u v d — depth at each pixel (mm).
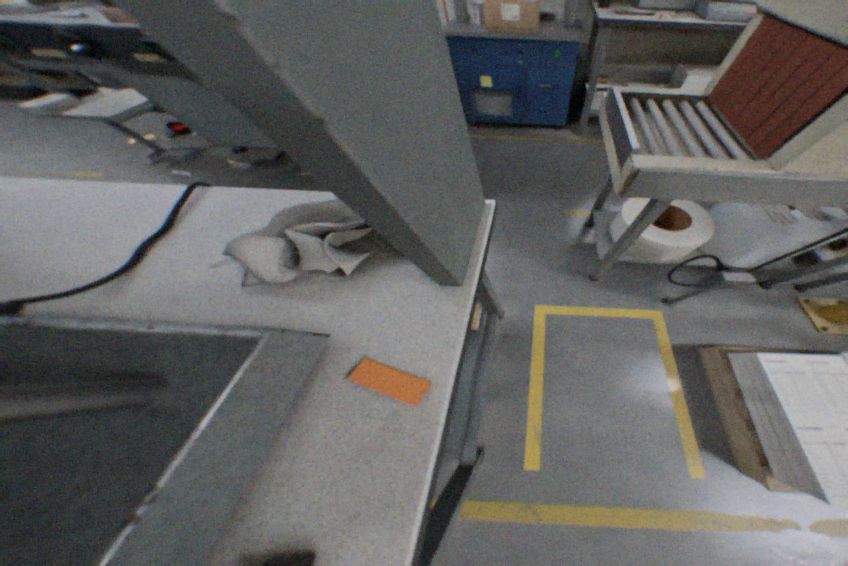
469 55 1678
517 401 943
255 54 73
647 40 2004
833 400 743
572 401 948
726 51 2050
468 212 306
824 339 1123
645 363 1039
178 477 147
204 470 159
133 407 155
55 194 388
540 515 761
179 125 1964
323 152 108
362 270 319
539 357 1041
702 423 917
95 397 139
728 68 680
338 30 97
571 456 849
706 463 848
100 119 1384
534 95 1913
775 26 544
